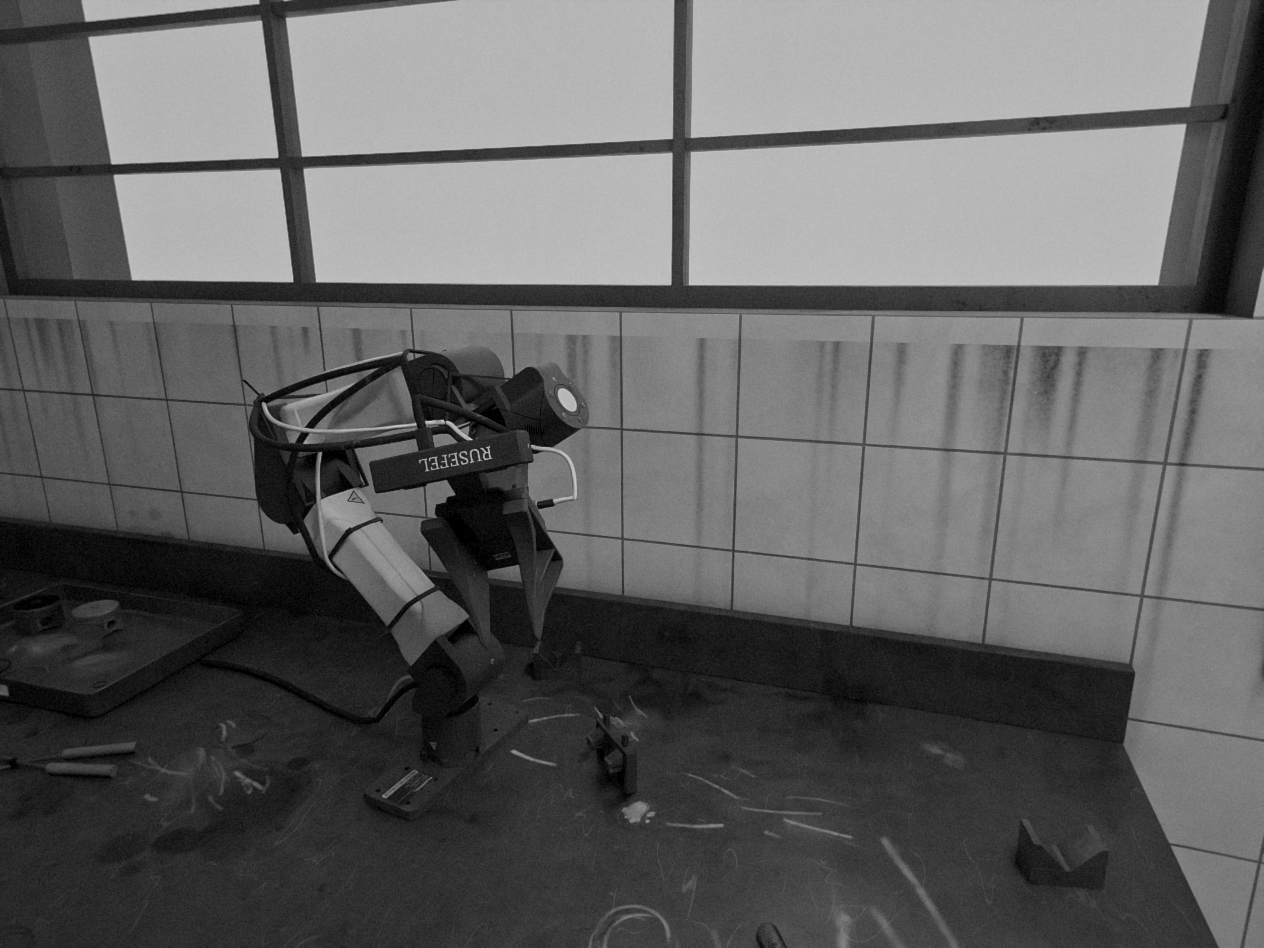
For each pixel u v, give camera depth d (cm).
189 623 120.0
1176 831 92.9
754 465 97.8
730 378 96.0
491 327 104.4
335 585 120.8
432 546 66.5
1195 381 81.2
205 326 119.0
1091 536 87.9
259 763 87.5
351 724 94.5
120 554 133.5
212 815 79.6
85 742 91.8
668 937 64.9
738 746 89.6
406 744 90.5
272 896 69.5
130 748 89.2
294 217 119.3
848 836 75.9
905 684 96.4
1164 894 69.5
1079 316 83.8
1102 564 88.2
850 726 93.4
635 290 105.3
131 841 76.3
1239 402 80.6
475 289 112.5
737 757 87.7
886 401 91.0
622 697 99.6
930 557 93.9
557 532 108.9
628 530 105.4
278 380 117.3
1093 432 85.3
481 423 66.8
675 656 105.4
